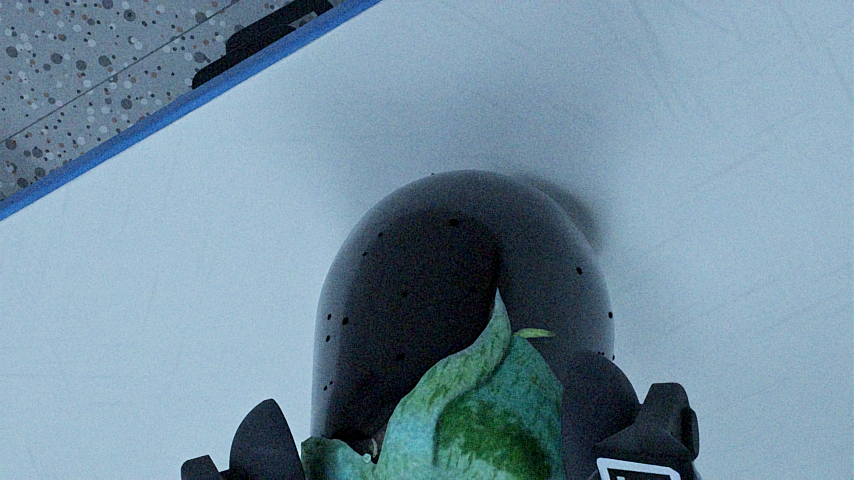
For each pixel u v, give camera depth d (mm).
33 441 442
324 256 396
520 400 267
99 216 397
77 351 422
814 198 373
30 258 406
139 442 438
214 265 402
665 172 373
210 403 427
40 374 428
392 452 258
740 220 378
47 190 396
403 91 368
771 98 359
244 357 417
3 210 403
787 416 410
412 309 286
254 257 399
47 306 414
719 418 413
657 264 388
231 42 1055
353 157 379
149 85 1134
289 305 406
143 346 419
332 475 265
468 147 374
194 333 414
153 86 1135
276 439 252
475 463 256
